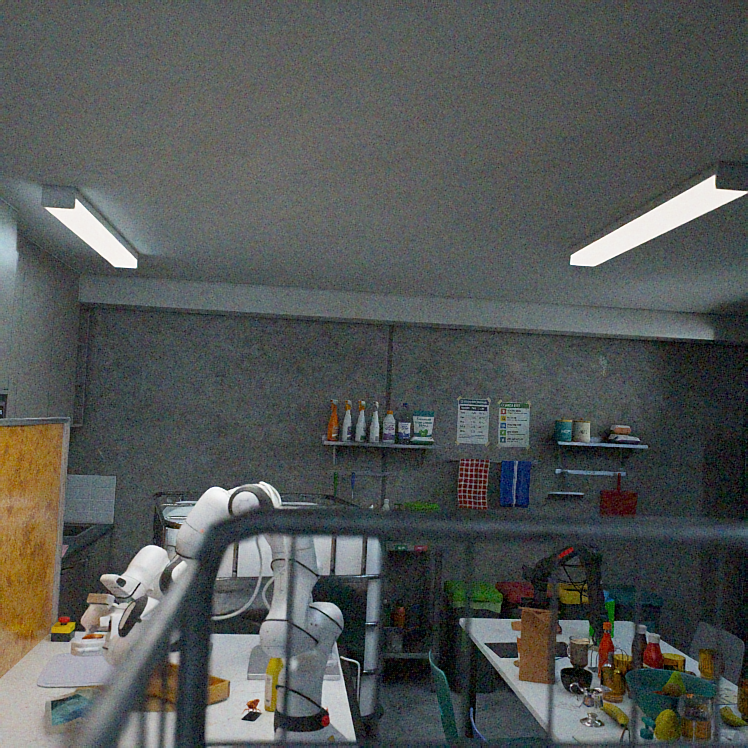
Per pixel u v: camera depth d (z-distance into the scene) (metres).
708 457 5.375
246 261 4.114
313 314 4.876
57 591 2.959
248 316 5.075
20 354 3.723
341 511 0.542
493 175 2.487
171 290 4.787
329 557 3.387
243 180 2.668
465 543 5.168
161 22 1.597
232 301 4.825
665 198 2.572
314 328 5.118
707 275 3.914
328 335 5.126
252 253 3.898
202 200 2.949
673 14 1.474
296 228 3.326
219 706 2.297
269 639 1.801
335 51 1.689
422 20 1.540
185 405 5.008
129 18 1.587
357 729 2.183
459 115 2.011
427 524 0.543
